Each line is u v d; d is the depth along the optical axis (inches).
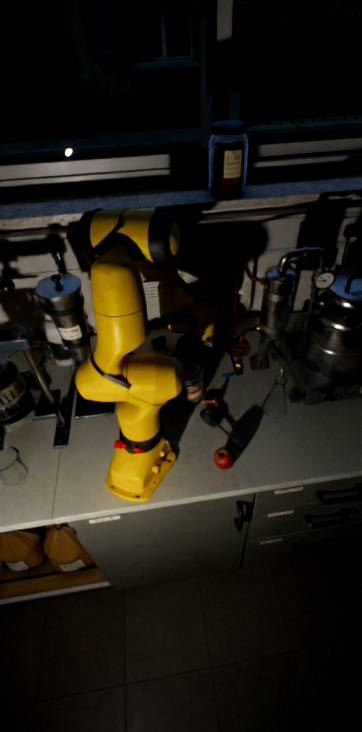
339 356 43.53
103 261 27.47
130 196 44.44
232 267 54.79
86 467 42.12
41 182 44.54
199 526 46.16
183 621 60.06
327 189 44.56
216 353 55.18
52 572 61.14
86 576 60.42
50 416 41.76
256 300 59.81
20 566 57.91
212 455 42.86
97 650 57.61
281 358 53.51
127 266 27.64
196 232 48.18
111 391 32.51
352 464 41.62
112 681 54.93
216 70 39.66
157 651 57.35
